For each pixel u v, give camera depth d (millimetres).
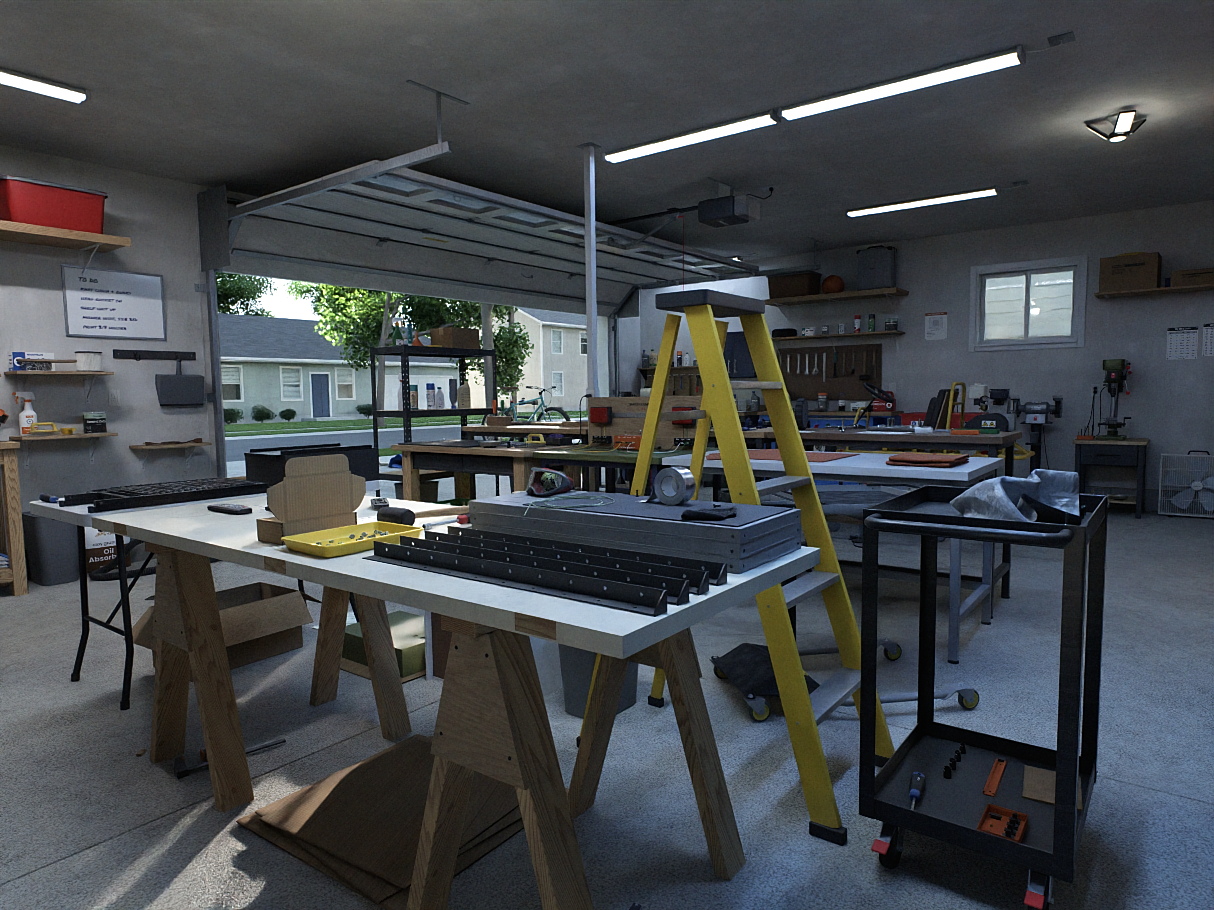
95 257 5058
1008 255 7422
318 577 1597
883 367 8226
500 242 6566
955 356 7781
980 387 5625
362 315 30327
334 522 1949
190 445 5378
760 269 9004
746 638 3491
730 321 9294
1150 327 6787
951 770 1949
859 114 4336
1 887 1776
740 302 2226
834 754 2366
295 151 4844
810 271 8248
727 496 2815
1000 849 1617
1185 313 6630
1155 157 5234
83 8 3043
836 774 2243
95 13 3083
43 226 4465
